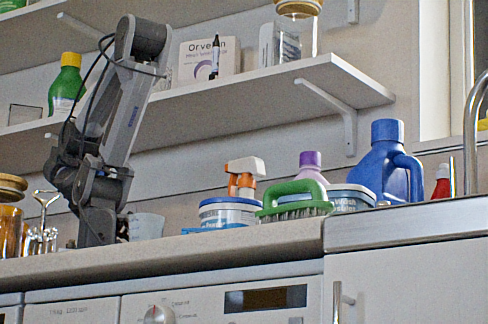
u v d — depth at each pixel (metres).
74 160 2.141
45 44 2.902
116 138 1.984
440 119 2.369
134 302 1.784
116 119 1.978
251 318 1.646
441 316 1.440
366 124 2.377
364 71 2.417
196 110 2.442
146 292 1.792
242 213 1.906
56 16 2.738
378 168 1.945
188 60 2.597
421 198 1.918
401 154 1.969
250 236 1.647
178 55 2.748
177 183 2.637
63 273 1.872
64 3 2.667
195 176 2.611
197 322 1.701
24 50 2.945
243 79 2.270
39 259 1.888
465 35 2.458
